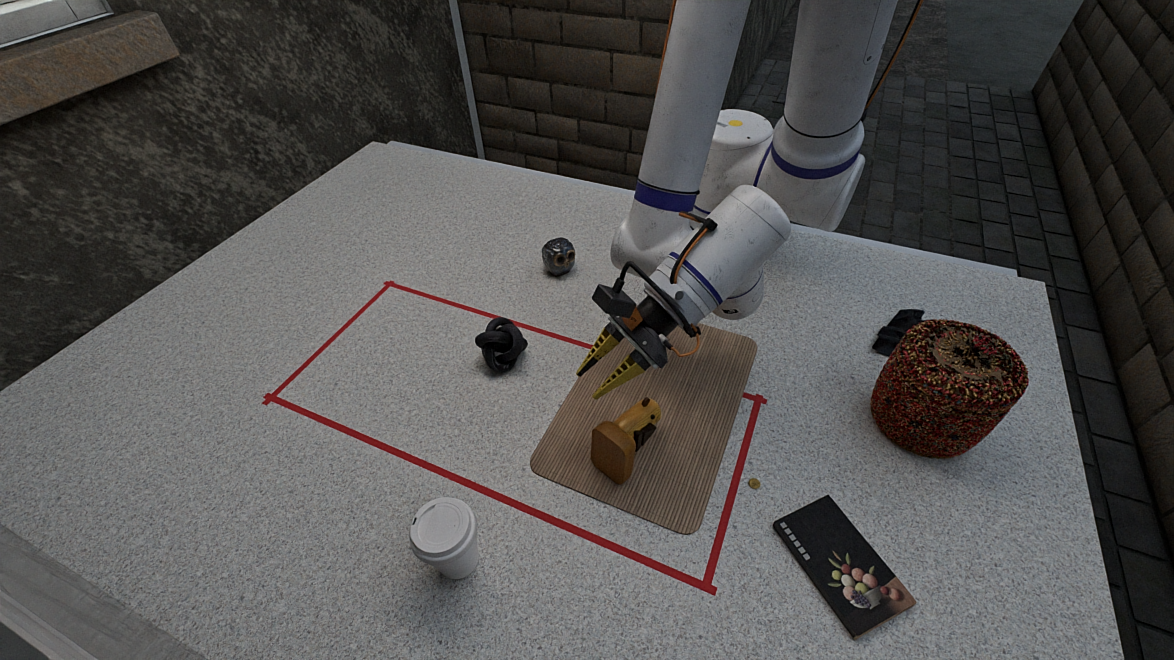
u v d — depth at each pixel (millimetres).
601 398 986
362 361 1070
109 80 1288
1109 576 1425
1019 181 2775
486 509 844
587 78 2424
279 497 869
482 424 956
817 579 743
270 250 1337
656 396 985
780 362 1037
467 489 869
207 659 703
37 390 1041
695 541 800
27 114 1175
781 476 869
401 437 942
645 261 849
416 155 1658
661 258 833
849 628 705
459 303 1181
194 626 738
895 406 861
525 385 1015
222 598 762
